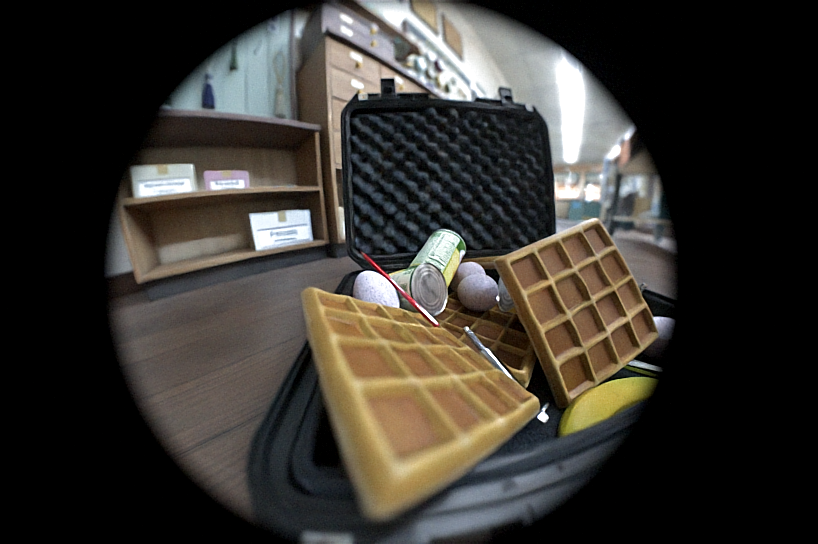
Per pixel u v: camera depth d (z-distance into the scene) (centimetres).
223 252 78.8
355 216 41.9
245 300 48.7
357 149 40.0
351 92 75.3
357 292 24.3
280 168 92.3
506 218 42.4
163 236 62.4
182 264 57.8
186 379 21.1
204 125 50.4
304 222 86.0
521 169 40.4
